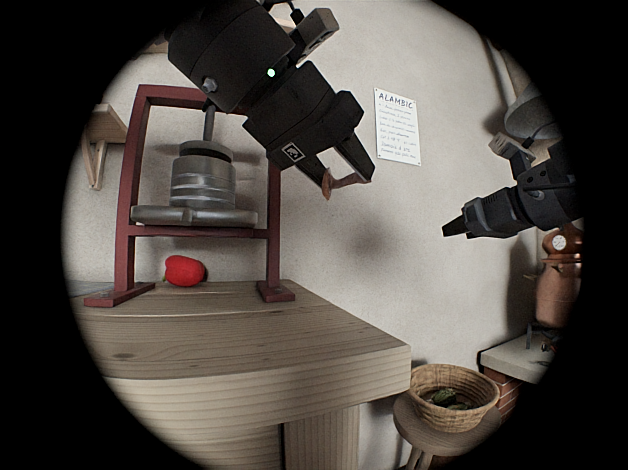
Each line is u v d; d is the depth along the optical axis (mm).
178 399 132
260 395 150
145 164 573
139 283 439
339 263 757
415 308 859
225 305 347
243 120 674
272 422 151
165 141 594
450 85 1032
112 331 201
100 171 516
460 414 465
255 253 665
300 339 216
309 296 424
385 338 217
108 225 532
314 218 736
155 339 197
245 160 671
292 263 701
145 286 420
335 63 804
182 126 611
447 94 1015
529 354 854
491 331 1025
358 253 784
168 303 342
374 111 850
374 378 183
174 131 603
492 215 302
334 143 195
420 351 856
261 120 204
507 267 1094
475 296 988
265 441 177
